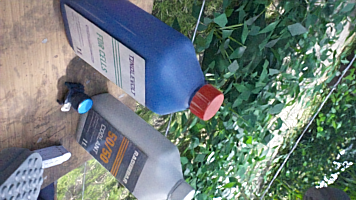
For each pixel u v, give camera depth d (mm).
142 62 372
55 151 580
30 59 453
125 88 434
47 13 434
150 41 368
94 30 407
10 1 390
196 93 372
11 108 475
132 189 552
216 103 380
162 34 375
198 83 380
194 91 377
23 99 482
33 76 473
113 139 557
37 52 455
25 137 528
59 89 524
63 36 473
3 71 433
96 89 593
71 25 441
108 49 409
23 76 460
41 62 470
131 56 381
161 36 372
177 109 400
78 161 678
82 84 558
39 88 493
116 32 386
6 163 112
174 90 374
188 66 372
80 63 527
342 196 119
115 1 409
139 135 538
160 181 523
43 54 465
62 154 580
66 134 600
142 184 538
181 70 367
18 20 410
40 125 537
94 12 401
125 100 685
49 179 637
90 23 405
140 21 387
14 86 458
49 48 467
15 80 454
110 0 410
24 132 520
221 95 378
